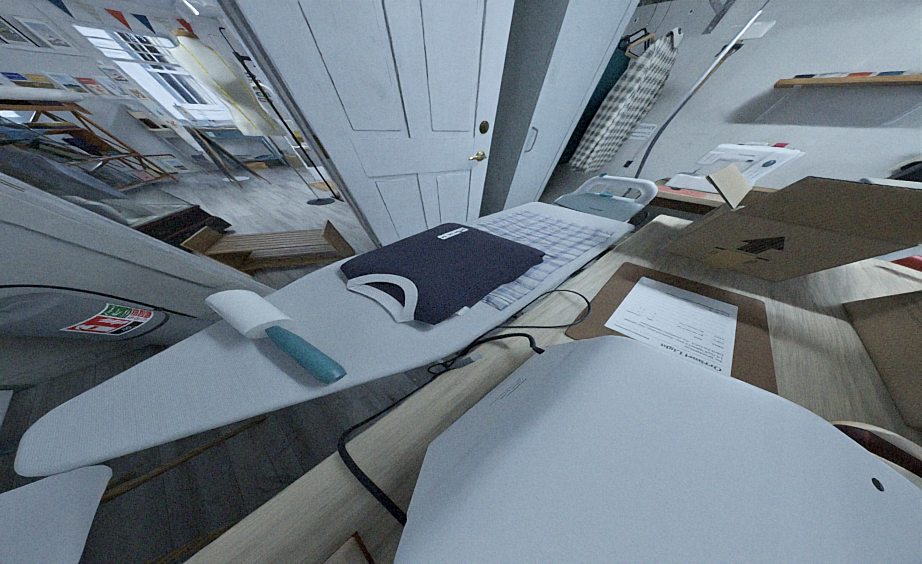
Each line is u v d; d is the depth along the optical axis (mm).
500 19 634
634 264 381
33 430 165
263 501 621
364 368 214
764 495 64
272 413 800
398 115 746
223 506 610
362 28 542
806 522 60
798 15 814
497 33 660
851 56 814
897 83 767
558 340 248
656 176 1451
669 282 341
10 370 776
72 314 605
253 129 1746
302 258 1463
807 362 235
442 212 1301
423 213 1243
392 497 142
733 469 70
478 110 844
